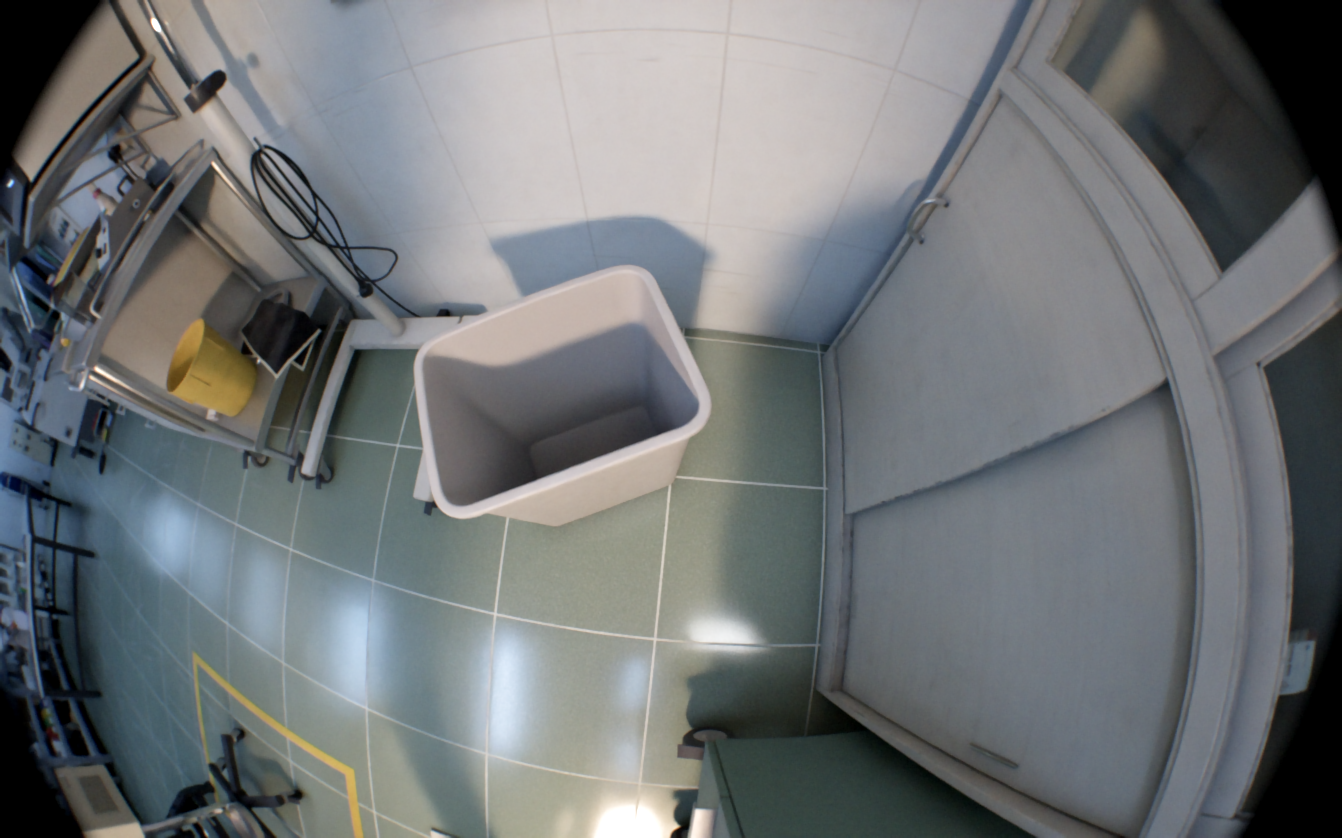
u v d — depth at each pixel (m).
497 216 0.753
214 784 0.523
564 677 0.845
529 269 0.929
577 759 0.774
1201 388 0.109
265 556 0.907
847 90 0.420
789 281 0.887
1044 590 0.297
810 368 1.091
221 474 0.993
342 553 0.925
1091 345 0.244
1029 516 0.346
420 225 0.762
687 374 0.542
